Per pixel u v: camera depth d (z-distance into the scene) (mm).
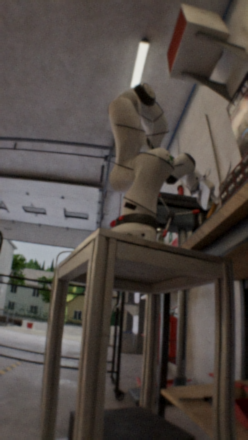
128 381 1879
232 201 585
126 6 1797
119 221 712
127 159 826
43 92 2818
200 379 1651
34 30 2009
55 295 702
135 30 2027
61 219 6167
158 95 2823
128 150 828
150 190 748
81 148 3859
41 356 2695
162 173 756
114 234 474
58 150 3919
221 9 1737
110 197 5264
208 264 568
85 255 508
